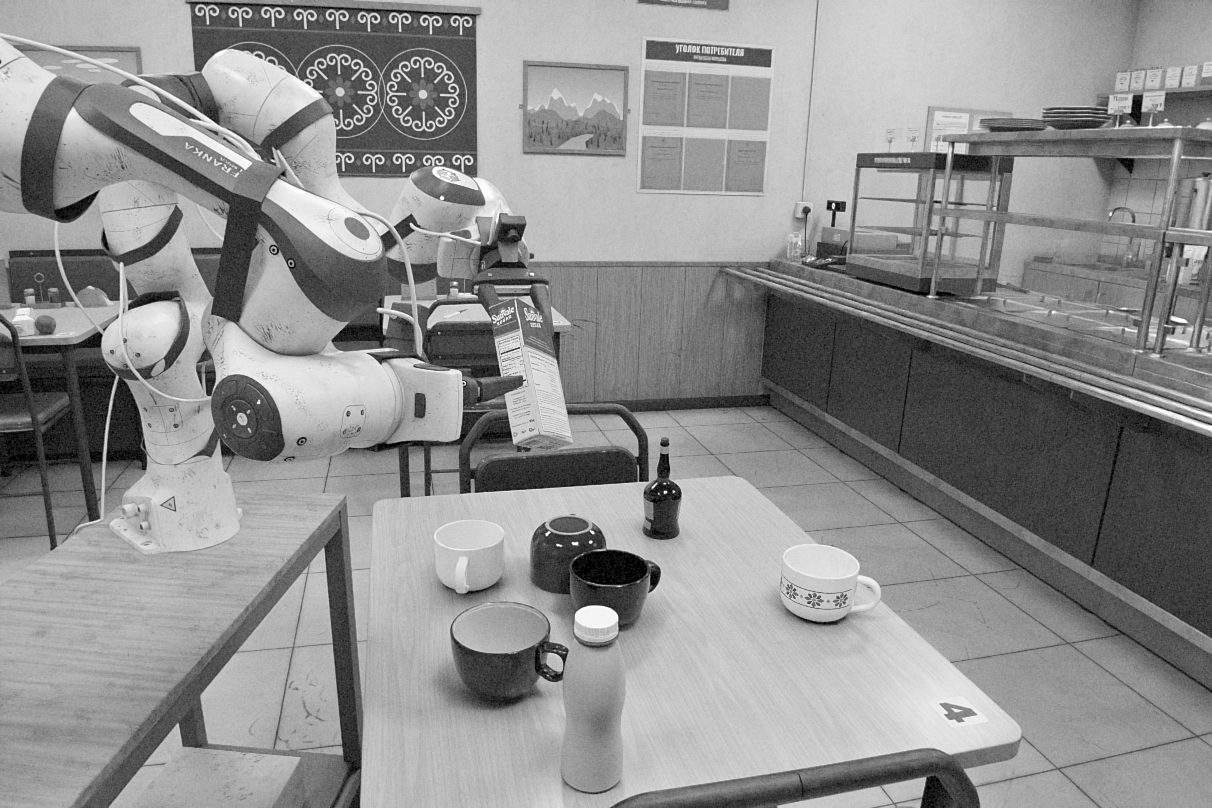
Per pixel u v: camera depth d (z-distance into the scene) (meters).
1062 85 4.678
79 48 3.474
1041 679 2.197
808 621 1.070
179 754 1.481
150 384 1.151
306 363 0.649
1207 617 2.060
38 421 2.666
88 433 3.543
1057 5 4.528
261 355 0.644
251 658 2.211
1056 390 2.328
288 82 1.101
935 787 0.903
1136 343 2.290
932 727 0.862
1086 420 2.444
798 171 4.444
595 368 4.482
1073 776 1.824
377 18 3.740
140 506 1.249
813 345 4.105
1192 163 4.401
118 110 0.562
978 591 2.678
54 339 2.658
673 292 4.465
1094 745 1.928
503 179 4.089
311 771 1.594
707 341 4.594
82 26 3.464
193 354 1.197
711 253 4.459
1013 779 1.817
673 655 0.988
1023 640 2.389
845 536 3.079
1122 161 4.770
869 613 1.092
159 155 0.570
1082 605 2.567
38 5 3.399
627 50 4.052
